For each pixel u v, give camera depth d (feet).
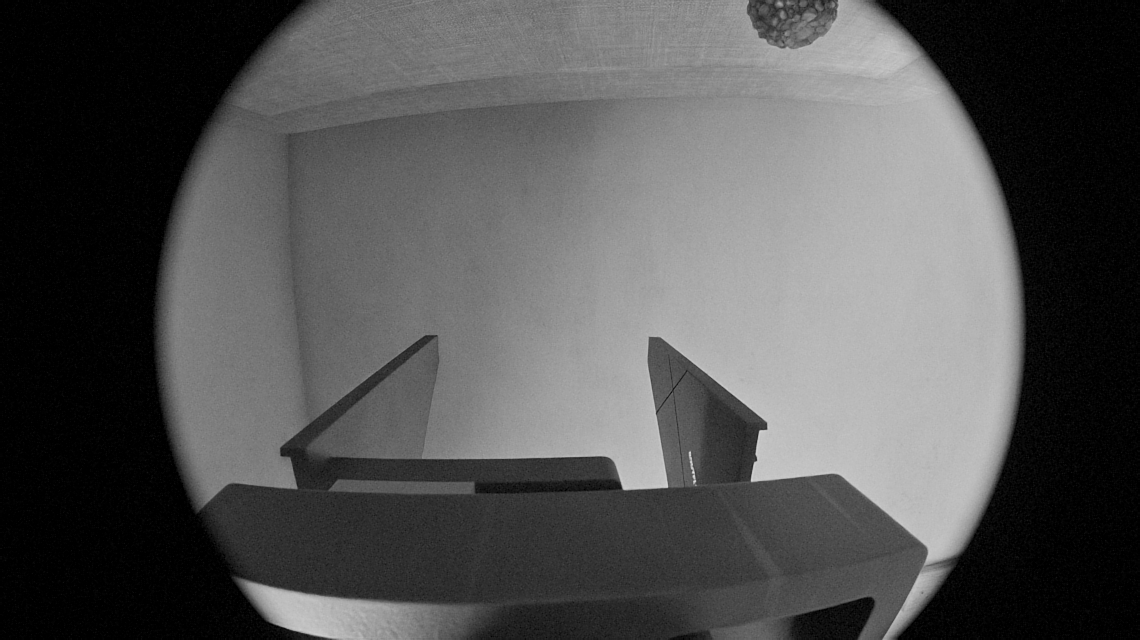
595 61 0.884
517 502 0.164
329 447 0.206
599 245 1.445
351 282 1.573
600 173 1.405
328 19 0.629
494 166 1.440
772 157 1.332
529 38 0.781
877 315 1.374
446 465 0.209
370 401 0.263
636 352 1.492
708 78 0.964
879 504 1.482
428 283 1.537
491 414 1.595
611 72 0.948
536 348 1.532
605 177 1.405
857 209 1.325
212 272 1.203
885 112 1.257
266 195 1.429
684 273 1.428
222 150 1.179
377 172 1.490
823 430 1.462
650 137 1.367
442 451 1.647
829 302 1.387
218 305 1.236
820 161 1.315
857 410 1.435
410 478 0.195
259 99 0.906
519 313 1.517
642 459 1.556
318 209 1.540
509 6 0.668
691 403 0.327
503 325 1.531
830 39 0.719
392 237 1.524
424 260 1.524
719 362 1.465
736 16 0.684
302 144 1.505
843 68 0.833
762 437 1.491
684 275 1.429
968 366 1.358
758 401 1.472
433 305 1.549
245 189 1.320
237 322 1.325
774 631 0.193
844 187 1.319
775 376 1.450
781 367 1.443
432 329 1.565
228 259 1.272
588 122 1.381
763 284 1.404
